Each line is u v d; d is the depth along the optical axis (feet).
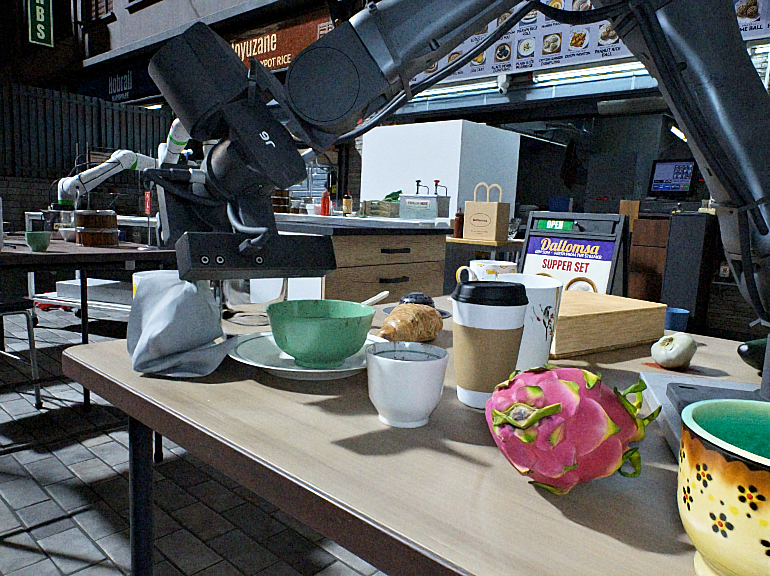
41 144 22.539
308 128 1.513
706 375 2.088
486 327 1.541
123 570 4.646
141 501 2.075
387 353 1.570
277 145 1.438
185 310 1.817
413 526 0.996
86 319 7.828
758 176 1.323
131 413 1.652
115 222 6.386
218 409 1.516
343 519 1.055
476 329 1.548
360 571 4.778
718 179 1.319
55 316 14.210
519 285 1.565
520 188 32.404
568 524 1.026
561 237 10.644
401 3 1.332
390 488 1.129
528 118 21.311
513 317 1.545
